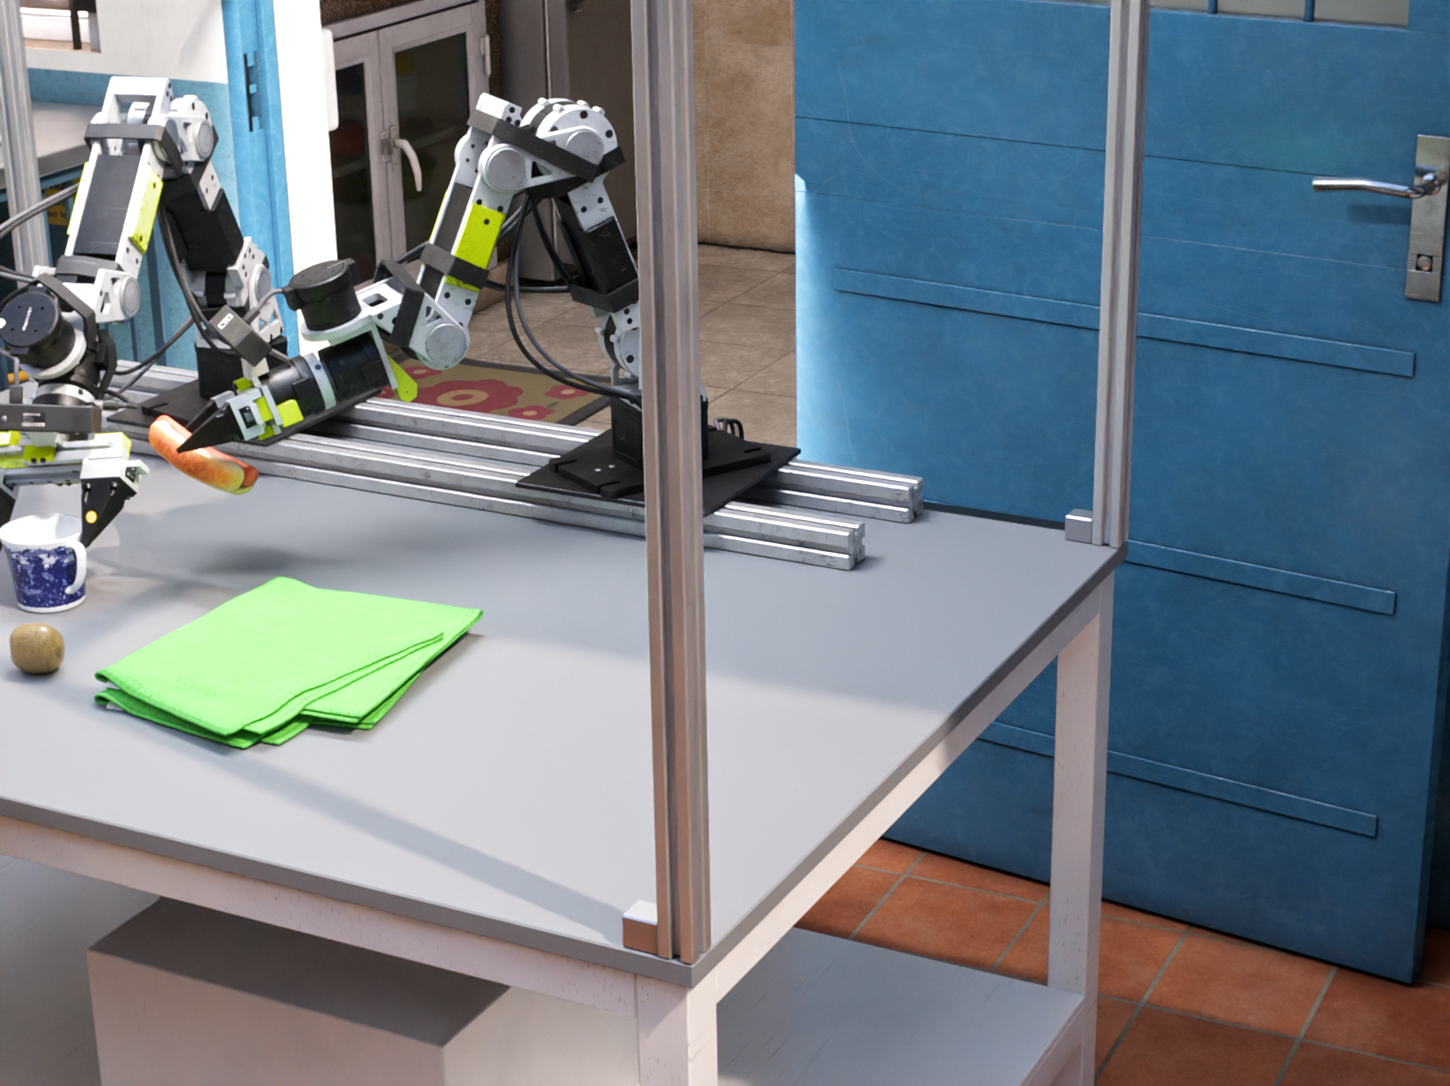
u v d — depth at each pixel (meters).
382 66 5.805
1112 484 2.605
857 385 3.431
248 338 2.446
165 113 2.669
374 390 3.030
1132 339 2.566
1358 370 3.027
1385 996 3.225
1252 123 3.008
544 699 2.292
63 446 2.506
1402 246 2.951
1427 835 3.175
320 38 3.995
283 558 2.637
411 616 2.421
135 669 2.293
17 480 2.527
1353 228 2.978
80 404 2.532
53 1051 2.711
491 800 2.102
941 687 2.303
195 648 2.342
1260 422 3.118
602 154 2.569
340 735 2.226
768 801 2.092
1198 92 3.034
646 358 1.697
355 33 5.729
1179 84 3.044
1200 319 3.121
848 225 3.363
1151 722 3.333
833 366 3.444
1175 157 3.075
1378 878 3.216
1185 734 3.310
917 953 3.344
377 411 2.980
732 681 2.323
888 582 2.548
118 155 2.645
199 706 2.236
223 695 2.246
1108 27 3.073
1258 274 3.061
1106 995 3.238
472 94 6.189
